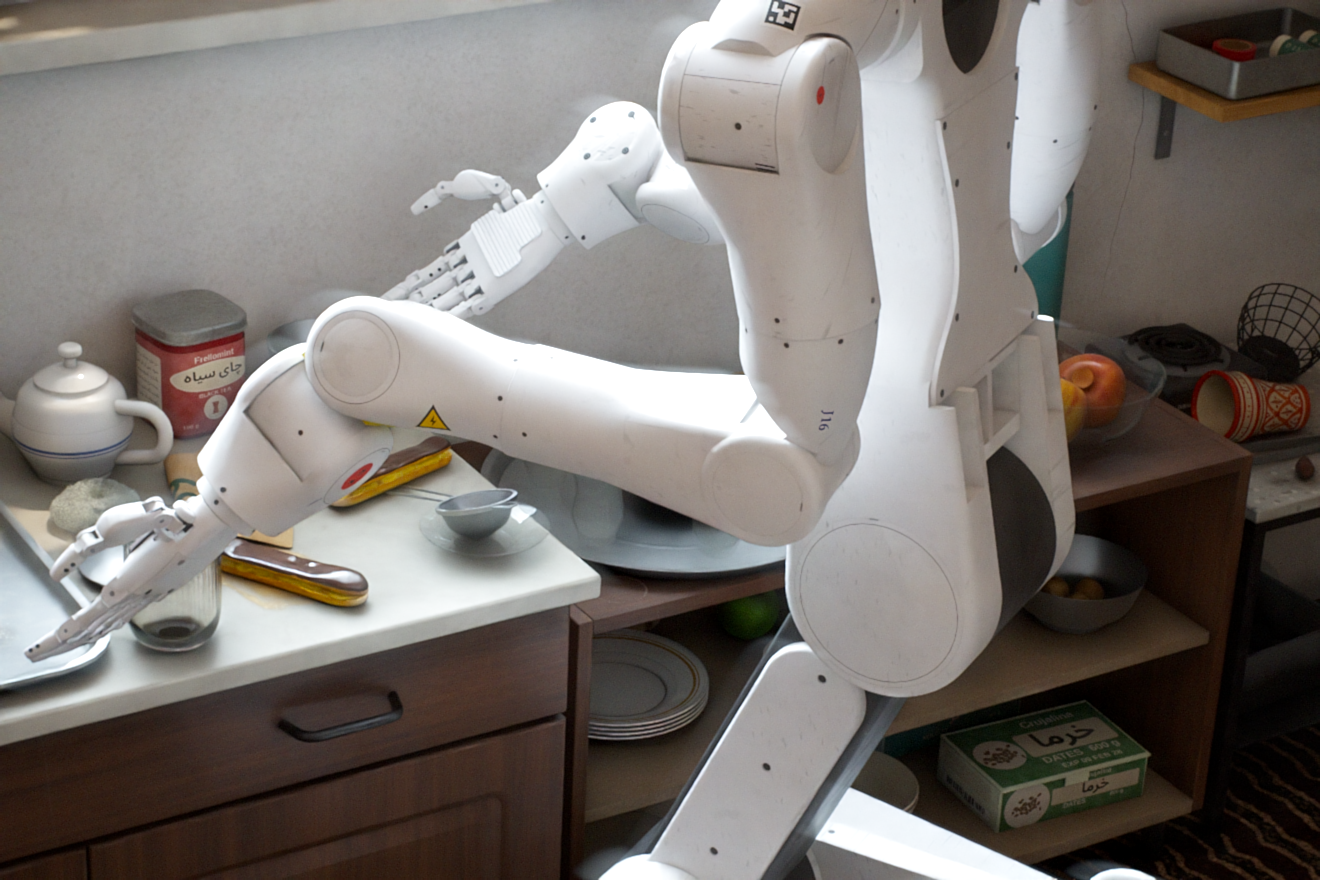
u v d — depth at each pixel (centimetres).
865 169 191.7
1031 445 222.1
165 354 266.4
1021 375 220.3
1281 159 348.5
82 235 270.5
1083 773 316.8
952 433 207.3
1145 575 313.2
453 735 252.4
